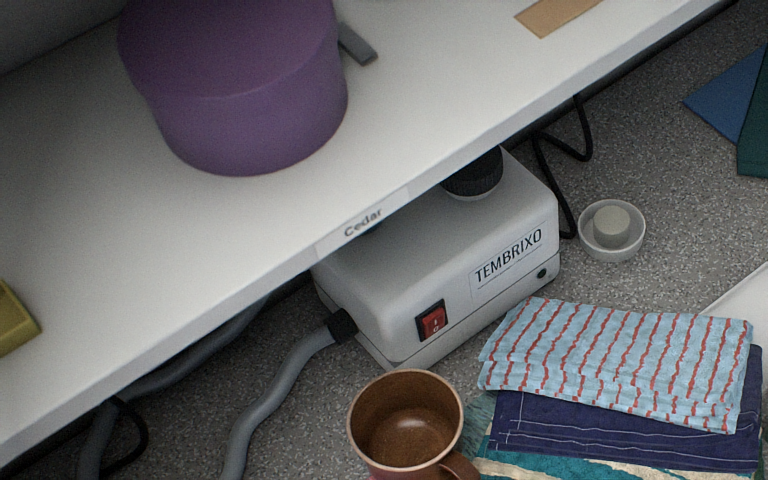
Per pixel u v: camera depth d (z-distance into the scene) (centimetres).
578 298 111.3
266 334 109.9
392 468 89.9
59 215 70.6
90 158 73.1
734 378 98.4
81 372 64.5
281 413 105.2
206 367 108.1
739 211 116.6
